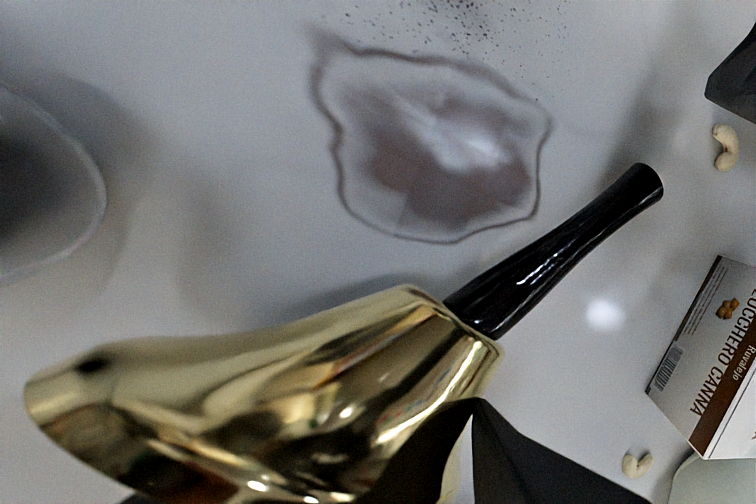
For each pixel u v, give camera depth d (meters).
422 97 0.101
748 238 0.225
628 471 0.209
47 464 0.080
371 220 0.103
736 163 0.195
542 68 0.119
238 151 0.083
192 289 0.086
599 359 0.177
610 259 0.162
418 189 0.107
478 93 0.110
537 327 0.149
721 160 0.177
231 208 0.085
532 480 0.071
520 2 0.109
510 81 0.114
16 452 0.077
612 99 0.138
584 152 0.137
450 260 0.120
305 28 0.084
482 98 0.111
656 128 0.155
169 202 0.079
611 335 0.177
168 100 0.075
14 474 0.078
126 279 0.079
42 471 0.080
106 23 0.068
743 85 0.119
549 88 0.122
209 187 0.082
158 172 0.077
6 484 0.078
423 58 0.098
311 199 0.094
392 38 0.094
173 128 0.077
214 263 0.087
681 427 0.175
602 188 0.147
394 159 0.101
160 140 0.076
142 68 0.072
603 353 0.177
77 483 0.084
